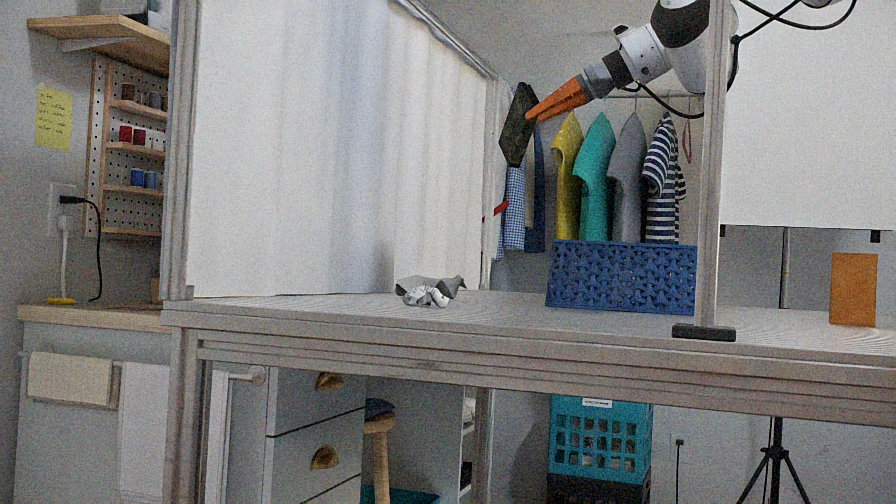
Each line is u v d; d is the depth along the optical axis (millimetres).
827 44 2357
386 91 1686
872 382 767
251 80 1208
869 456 2976
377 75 1613
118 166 1901
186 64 1001
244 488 1488
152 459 1488
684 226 3200
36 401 1593
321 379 1622
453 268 2174
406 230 1825
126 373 1512
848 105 2335
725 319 1322
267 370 1482
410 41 1803
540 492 3339
